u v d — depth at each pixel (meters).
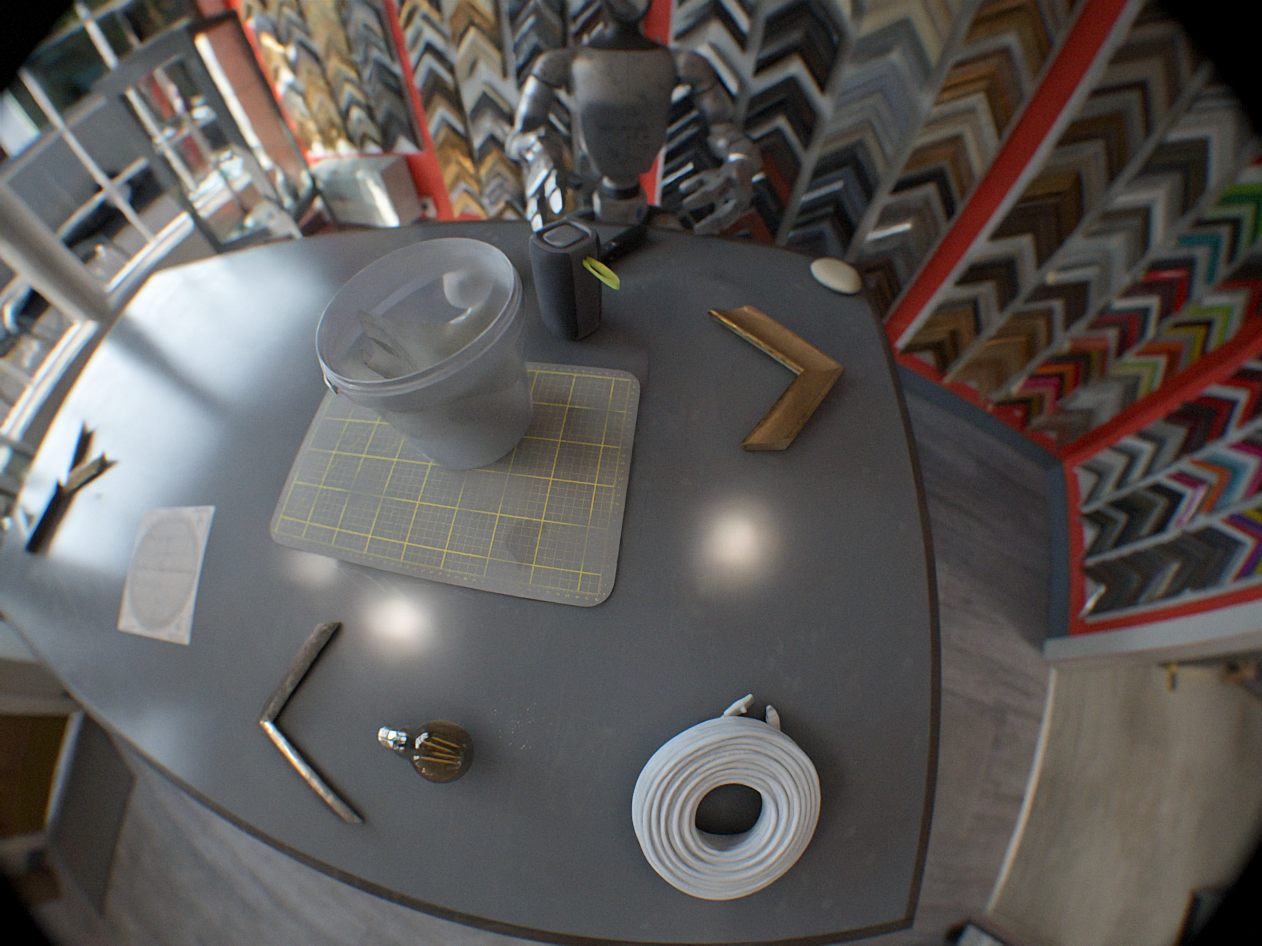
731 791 0.323
